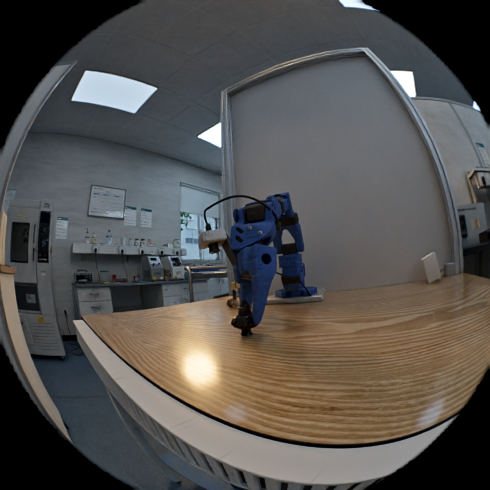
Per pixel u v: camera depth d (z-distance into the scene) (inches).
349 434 2.36
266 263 11.80
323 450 2.17
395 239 20.79
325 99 25.42
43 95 7.66
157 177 135.36
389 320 9.22
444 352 3.51
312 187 27.07
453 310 6.27
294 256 19.88
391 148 20.49
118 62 42.32
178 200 149.50
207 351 8.87
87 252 83.31
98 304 71.10
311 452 2.20
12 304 11.39
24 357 8.94
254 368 6.87
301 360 7.10
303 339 9.54
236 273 12.41
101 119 77.52
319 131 26.32
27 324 31.83
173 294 105.72
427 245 18.12
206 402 4.53
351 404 3.52
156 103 82.98
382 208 21.78
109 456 10.01
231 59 62.00
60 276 73.76
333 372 5.59
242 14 33.08
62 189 76.28
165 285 102.63
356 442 1.99
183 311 19.75
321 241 26.26
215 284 145.42
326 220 25.96
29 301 37.44
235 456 2.34
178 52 51.10
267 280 10.89
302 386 5.12
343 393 4.17
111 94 61.60
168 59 53.92
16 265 32.50
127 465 10.22
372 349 6.47
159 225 134.60
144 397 4.42
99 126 82.68
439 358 3.41
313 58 24.24
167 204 141.29
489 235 12.32
